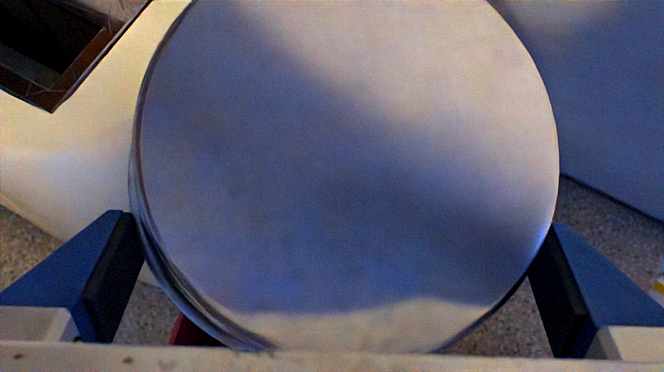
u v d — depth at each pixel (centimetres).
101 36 22.0
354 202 10.8
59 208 23.2
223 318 10.1
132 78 21.5
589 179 40.3
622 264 38.5
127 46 22.0
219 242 10.2
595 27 28.9
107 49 21.9
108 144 20.7
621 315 10.2
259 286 10.2
